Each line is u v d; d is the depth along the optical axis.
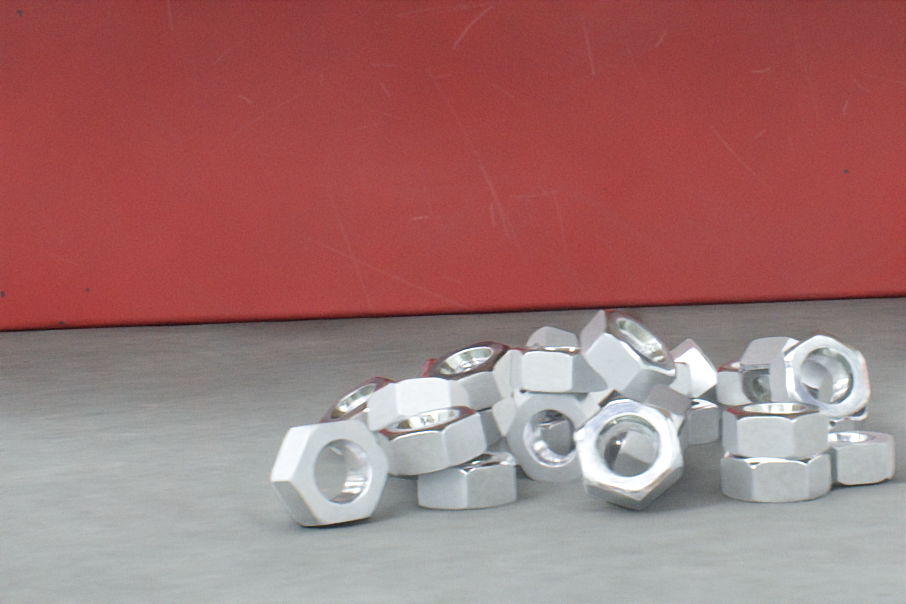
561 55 0.729
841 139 0.743
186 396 0.512
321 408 0.481
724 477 0.350
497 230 0.729
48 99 0.708
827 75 0.741
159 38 0.712
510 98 0.727
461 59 0.725
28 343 0.667
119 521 0.342
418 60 0.723
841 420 0.369
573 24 0.729
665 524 0.326
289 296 0.721
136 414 0.480
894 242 0.747
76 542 0.325
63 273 0.711
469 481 0.343
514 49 0.727
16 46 0.706
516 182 0.729
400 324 0.698
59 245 0.711
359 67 0.720
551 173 0.731
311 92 0.719
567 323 0.684
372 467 0.335
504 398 0.382
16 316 0.710
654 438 0.338
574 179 0.732
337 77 0.720
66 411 0.489
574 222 0.732
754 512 0.334
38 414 0.485
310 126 0.719
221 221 0.717
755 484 0.342
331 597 0.280
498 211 0.729
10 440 0.442
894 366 0.534
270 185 0.719
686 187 0.737
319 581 0.291
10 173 0.708
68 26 0.708
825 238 0.744
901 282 0.748
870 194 0.745
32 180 0.709
